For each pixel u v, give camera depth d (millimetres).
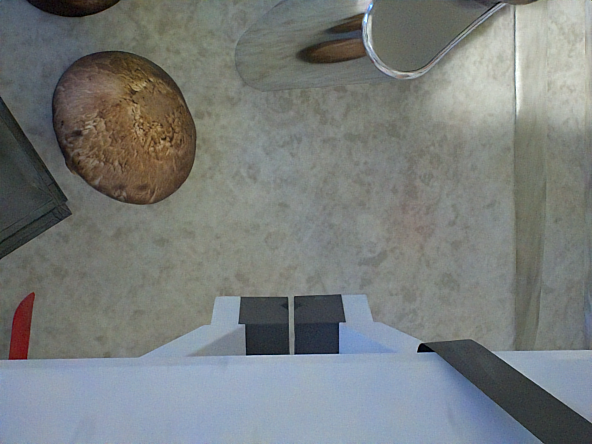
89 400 123
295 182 333
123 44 306
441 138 352
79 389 126
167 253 319
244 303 180
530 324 387
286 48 268
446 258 358
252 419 118
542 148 378
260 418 118
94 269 310
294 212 334
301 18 263
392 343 159
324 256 340
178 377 129
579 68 378
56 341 309
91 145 273
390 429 115
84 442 113
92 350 313
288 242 334
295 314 175
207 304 326
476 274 364
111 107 273
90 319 312
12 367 133
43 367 132
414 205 351
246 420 118
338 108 336
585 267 389
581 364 132
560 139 378
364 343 164
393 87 342
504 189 364
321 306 178
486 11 231
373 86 340
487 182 361
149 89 282
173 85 292
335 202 339
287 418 118
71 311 309
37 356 307
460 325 364
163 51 311
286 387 126
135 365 133
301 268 337
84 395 124
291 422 117
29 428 116
